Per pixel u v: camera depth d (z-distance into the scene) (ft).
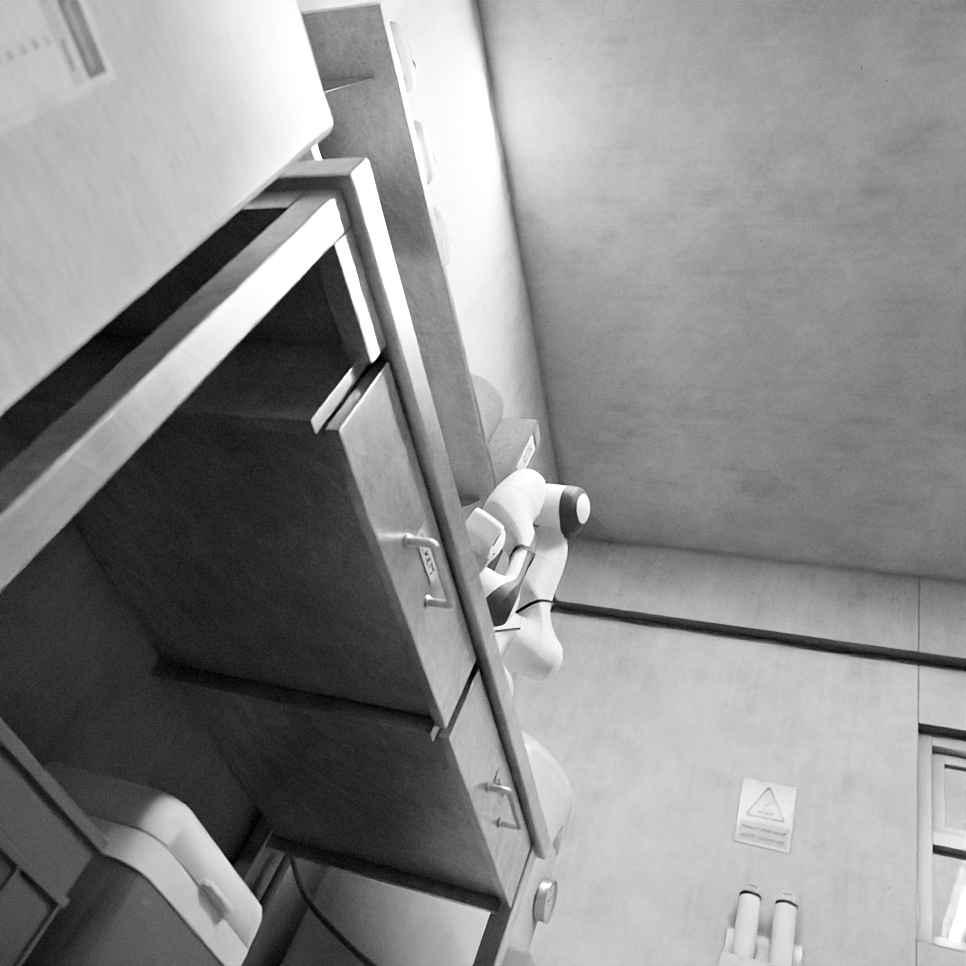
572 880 8.864
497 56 8.551
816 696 9.922
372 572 3.580
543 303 10.194
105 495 3.880
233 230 3.182
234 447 3.357
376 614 3.768
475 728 4.477
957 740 9.382
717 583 11.424
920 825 8.786
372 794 4.955
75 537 4.473
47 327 1.808
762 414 10.166
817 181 8.297
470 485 7.619
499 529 5.386
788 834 8.799
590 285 9.833
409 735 4.197
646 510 11.748
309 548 3.620
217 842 5.748
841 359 9.388
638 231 9.227
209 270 3.346
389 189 5.998
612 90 8.392
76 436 2.028
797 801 9.050
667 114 8.364
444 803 4.723
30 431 3.753
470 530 5.442
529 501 6.344
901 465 9.981
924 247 8.356
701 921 8.345
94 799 3.311
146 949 3.161
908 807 8.794
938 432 9.558
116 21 1.905
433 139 7.704
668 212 8.984
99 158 1.893
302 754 4.924
